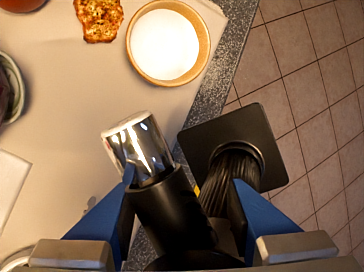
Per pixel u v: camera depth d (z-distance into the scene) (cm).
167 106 49.4
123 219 10.8
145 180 11.4
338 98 186.8
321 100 180.8
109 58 44.8
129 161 10.9
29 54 40.4
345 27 182.0
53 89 42.4
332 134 188.9
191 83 50.4
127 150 10.8
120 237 10.5
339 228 207.6
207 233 12.0
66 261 8.0
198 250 11.3
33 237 44.1
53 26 41.0
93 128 45.5
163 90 48.8
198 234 11.6
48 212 44.6
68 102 43.5
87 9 40.4
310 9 168.5
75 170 45.3
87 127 45.1
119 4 42.3
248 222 10.4
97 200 47.3
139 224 50.6
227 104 155.7
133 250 51.6
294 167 179.5
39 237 44.5
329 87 182.2
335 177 196.3
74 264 8.0
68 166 44.9
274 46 161.7
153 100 48.4
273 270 7.0
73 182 45.5
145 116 11.1
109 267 8.5
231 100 156.1
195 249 11.3
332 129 188.2
